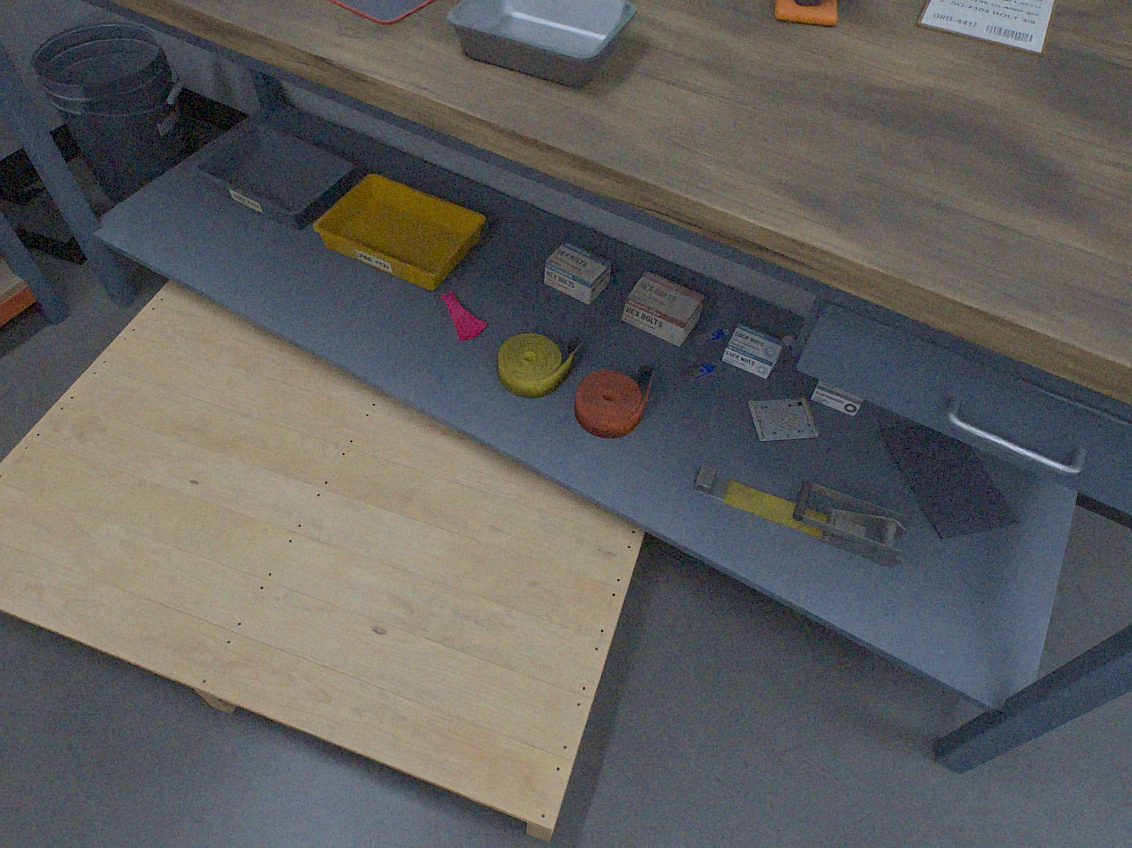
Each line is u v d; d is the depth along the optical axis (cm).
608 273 164.8
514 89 85.8
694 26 94.9
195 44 106.0
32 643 140.9
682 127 82.2
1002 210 75.3
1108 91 88.5
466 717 123.5
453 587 136.5
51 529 141.3
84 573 136.4
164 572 136.8
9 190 213.0
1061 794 130.1
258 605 133.7
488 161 92.1
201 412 157.6
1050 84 89.0
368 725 122.4
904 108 85.4
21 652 139.9
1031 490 139.5
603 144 80.1
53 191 163.5
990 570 129.9
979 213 75.0
